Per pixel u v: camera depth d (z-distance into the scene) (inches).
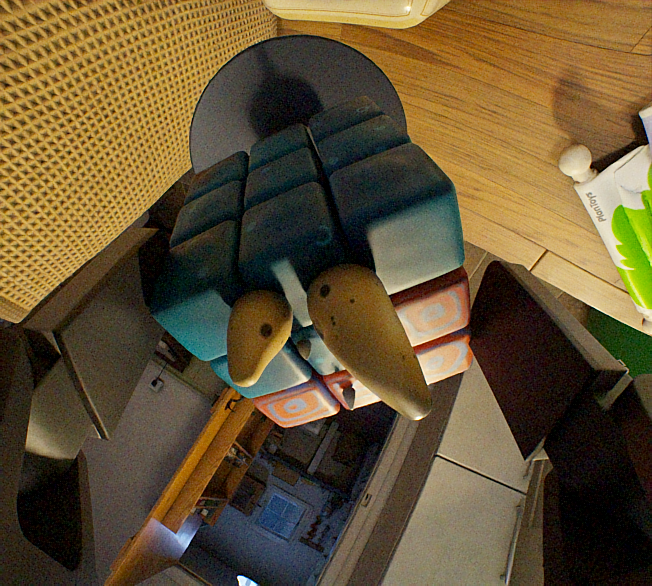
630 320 12.17
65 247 6.72
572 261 11.90
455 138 11.01
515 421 2.16
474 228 13.55
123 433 85.59
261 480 186.72
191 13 6.57
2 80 4.45
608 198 8.68
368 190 2.11
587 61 7.30
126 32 5.59
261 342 2.00
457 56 8.78
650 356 34.53
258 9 8.57
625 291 11.42
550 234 11.66
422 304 2.57
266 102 5.22
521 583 54.55
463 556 52.82
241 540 167.14
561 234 11.37
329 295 2.01
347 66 4.90
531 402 2.02
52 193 5.81
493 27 7.73
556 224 11.21
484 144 10.59
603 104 7.75
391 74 10.31
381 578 52.00
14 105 4.67
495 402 69.69
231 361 1.98
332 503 169.18
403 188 2.00
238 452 80.24
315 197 2.33
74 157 5.93
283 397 3.36
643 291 9.93
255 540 167.75
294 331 2.77
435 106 10.47
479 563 52.10
